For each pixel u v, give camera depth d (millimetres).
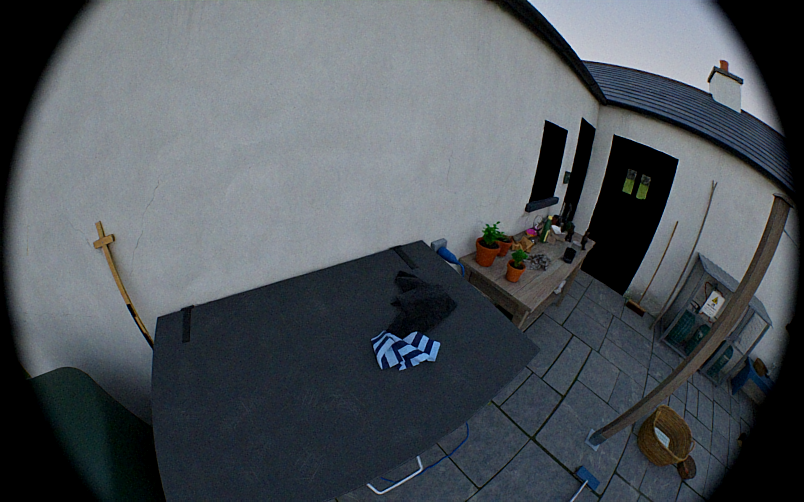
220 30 334
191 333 544
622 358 1495
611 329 1845
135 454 199
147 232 454
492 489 819
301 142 656
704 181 1053
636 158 3903
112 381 412
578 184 2739
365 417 482
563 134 1714
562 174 1923
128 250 418
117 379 434
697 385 837
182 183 482
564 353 1679
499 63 910
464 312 804
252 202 649
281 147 629
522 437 1099
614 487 546
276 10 387
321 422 451
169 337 500
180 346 494
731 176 682
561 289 2119
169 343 485
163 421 294
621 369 1393
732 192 712
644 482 441
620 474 608
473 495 803
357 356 624
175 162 443
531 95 1159
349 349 639
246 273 735
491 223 1486
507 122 1141
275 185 673
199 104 416
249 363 533
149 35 199
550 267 1384
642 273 2032
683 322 1298
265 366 540
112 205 338
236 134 528
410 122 839
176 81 337
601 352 1614
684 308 1251
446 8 632
